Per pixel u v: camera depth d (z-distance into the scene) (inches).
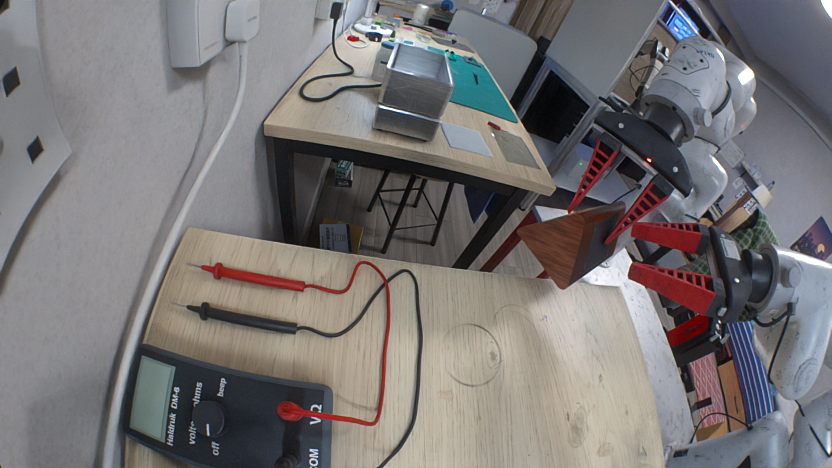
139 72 4.38
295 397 6.02
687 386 47.63
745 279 5.75
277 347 7.78
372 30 32.10
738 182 82.06
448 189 41.56
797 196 48.34
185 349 6.48
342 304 9.43
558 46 53.54
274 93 16.69
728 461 8.27
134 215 5.92
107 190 4.45
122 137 4.62
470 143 20.39
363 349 8.71
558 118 83.90
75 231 3.32
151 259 7.11
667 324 60.65
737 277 5.98
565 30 50.60
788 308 4.16
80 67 2.14
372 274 10.53
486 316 10.93
